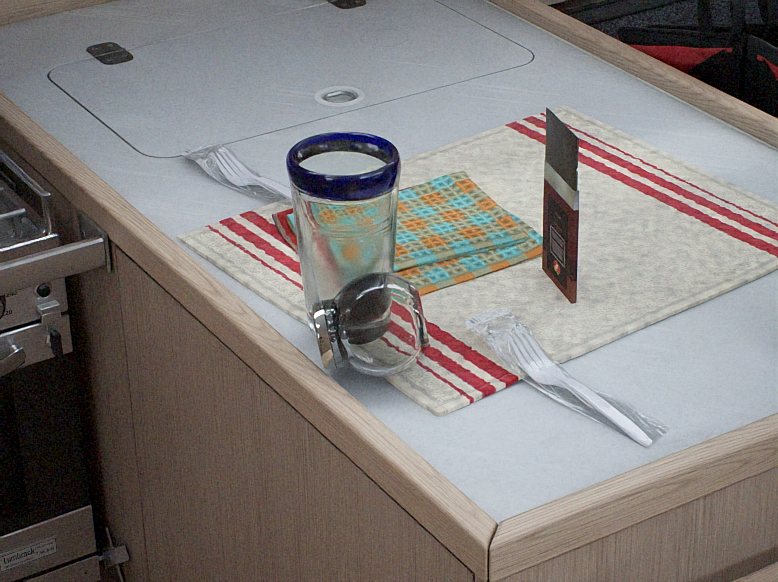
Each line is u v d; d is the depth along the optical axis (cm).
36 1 219.0
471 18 216.7
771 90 193.0
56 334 180.5
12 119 189.4
